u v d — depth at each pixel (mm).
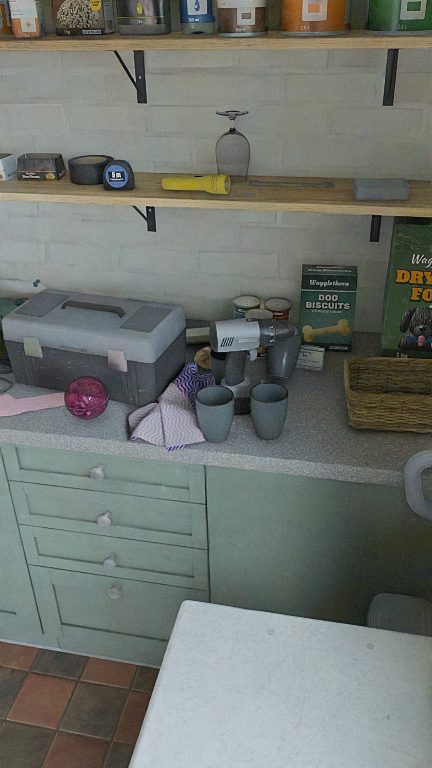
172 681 1036
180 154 1753
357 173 1686
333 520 1514
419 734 955
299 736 956
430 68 1538
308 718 979
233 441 1463
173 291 1959
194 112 1692
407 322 1668
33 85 1742
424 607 1384
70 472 1618
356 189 1516
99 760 1797
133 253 1924
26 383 1671
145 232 1883
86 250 1949
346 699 1003
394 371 1569
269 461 1416
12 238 1983
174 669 1054
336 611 1659
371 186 1587
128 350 1514
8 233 1978
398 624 1348
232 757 933
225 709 994
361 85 1583
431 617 1368
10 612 1945
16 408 1590
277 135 1681
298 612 1689
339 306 1729
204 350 1760
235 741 952
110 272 1971
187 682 1034
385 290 1674
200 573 1691
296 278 1863
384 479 1378
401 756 929
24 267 2022
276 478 1486
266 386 1469
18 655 2083
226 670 1050
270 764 924
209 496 1554
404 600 1399
